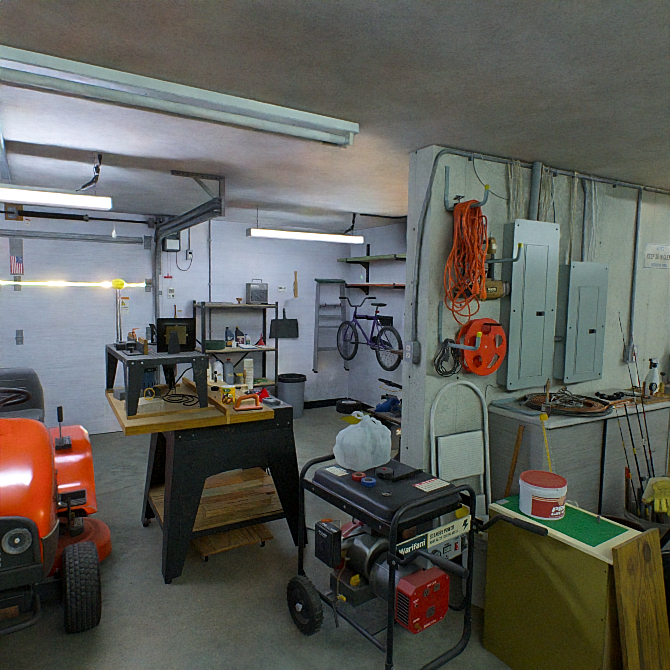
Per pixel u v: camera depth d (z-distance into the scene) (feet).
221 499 10.139
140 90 6.015
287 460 9.965
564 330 10.326
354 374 22.090
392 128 7.718
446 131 7.820
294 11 4.480
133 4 4.411
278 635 7.594
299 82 6.037
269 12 4.503
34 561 6.426
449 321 9.077
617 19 4.521
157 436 10.198
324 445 16.731
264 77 5.910
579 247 10.675
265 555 9.842
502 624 7.116
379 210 15.921
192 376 19.146
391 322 19.565
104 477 13.654
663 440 10.500
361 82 6.006
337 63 5.507
